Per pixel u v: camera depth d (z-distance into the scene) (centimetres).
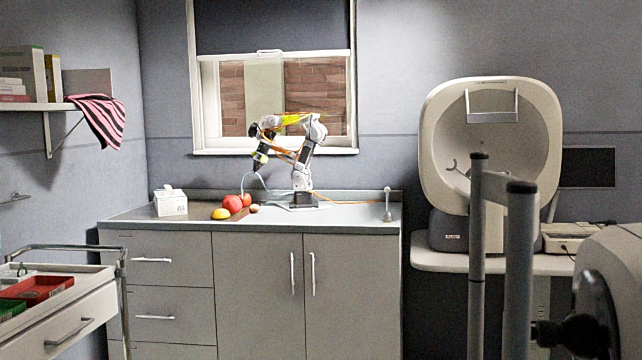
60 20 195.1
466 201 191.7
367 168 240.2
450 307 242.7
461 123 204.8
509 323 36.9
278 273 199.4
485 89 185.7
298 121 222.7
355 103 238.3
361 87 235.4
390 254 190.9
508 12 220.5
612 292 43.8
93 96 179.0
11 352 112.9
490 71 225.1
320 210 221.2
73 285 142.1
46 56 162.2
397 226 188.6
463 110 200.9
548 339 47.6
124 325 156.6
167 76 250.4
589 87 219.3
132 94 245.4
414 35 228.3
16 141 173.6
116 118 187.5
